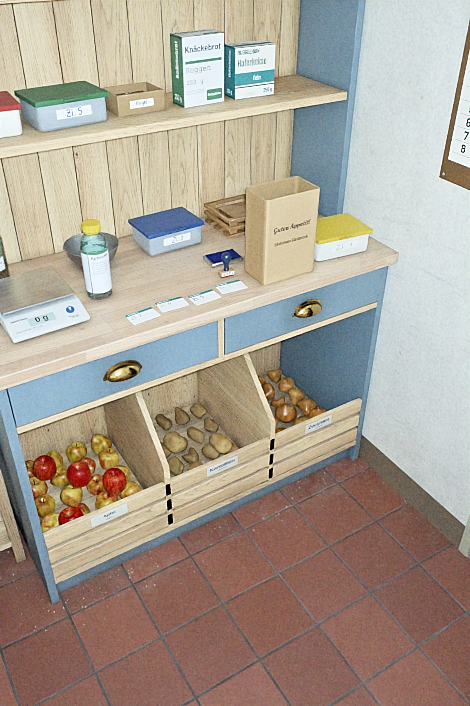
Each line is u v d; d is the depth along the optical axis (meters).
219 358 1.779
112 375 1.590
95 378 1.586
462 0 1.493
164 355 1.667
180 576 2.012
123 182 1.899
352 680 1.752
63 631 1.861
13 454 1.572
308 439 2.197
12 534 1.974
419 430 2.091
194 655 1.805
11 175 1.719
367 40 1.779
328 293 1.879
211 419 2.375
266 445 2.089
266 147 2.102
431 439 2.054
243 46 1.712
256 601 1.943
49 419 1.576
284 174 2.196
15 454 1.575
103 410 2.300
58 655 1.803
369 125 1.870
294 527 2.169
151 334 1.579
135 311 1.641
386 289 2.022
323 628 1.874
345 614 1.911
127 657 1.799
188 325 1.627
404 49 1.679
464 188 1.649
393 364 2.103
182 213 1.962
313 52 1.927
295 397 2.484
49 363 1.465
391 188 1.871
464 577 2.016
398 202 1.864
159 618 1.896
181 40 1.607
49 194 1.800
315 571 2.030
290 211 1.668
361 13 1.737
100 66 1.700
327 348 2.338
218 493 2.083
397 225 1.895
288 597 1.955
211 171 2.038
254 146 2.076
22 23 1.554
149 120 1.610
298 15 1.927
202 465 1.988
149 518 1.963
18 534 1.987
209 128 1.959
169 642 1.836
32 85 1.635
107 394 1.632
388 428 2.230
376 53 1.765
